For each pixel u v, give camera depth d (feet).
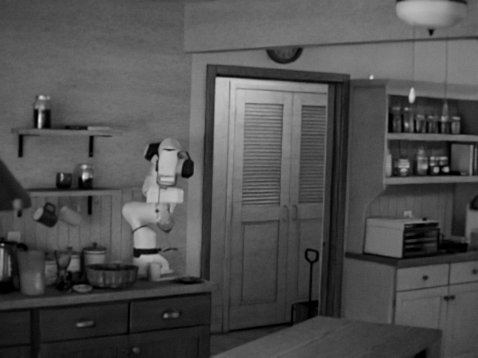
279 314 26.951
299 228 27.212
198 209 18.430
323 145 27.579
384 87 19.873
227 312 25.817
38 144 16.363
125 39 17.232
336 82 20.301
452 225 22.732
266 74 19.114
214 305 25.590
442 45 22.207
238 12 16.714
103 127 16.266
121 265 16.077
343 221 20.613
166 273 16.978
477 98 21.532
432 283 20.441
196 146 18.305
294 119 26.790
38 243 16.447
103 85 17.034
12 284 15.189
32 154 16.309
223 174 25.478
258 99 26.000
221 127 25.337
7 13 15.841
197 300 16.166
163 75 17.762
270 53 19.100
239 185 25.816
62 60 16.520
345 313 20.826
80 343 14.891
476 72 22.997
